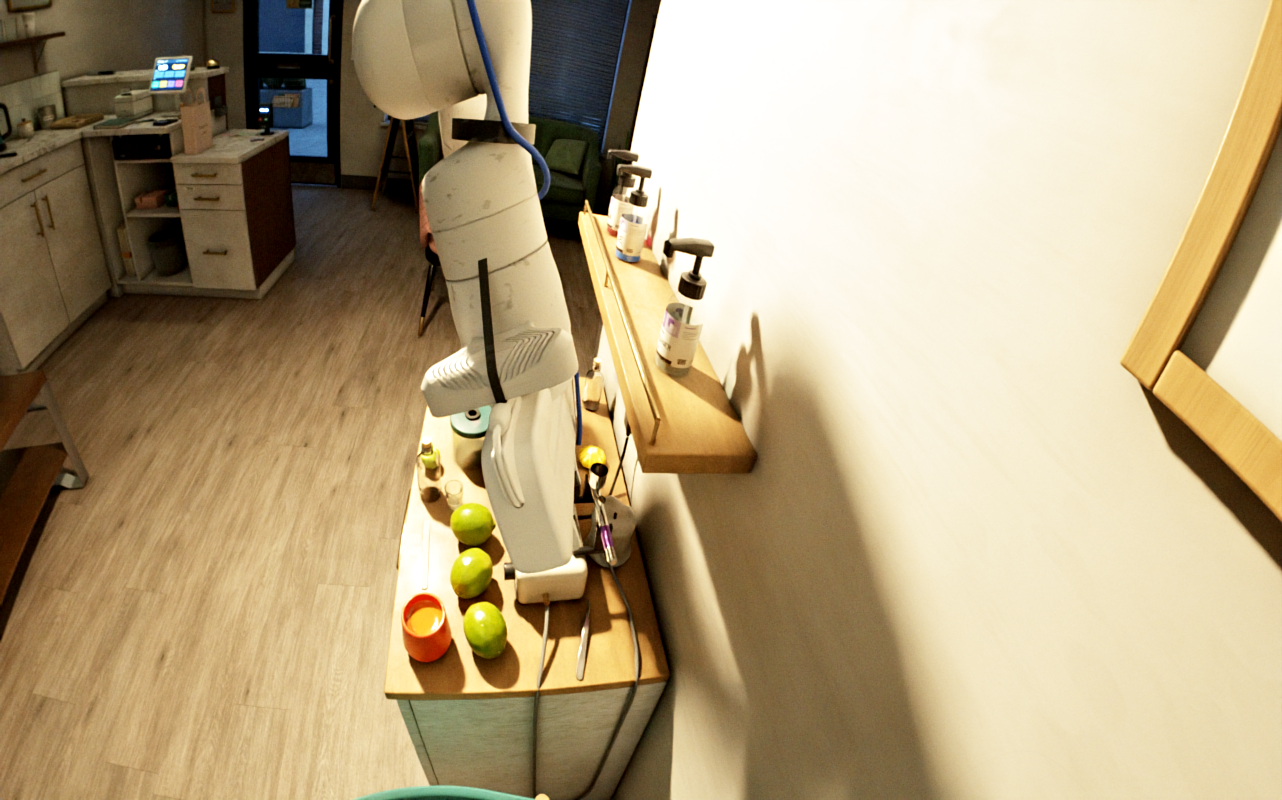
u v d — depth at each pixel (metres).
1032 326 0.200
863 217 0.325
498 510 0.242
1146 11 0.125
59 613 0.760
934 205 0.261
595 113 4.202
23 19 0.899
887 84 0.295
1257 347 0.094
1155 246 0.138
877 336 0.311
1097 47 0.152
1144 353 0.132
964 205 0.239
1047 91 0.181
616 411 0.994
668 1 0.797
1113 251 0.157
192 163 1.674
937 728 0.234
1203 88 0.109
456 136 0.225
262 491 1.415
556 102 4.049
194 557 1.128
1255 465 0.090
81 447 1.141
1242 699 0.091
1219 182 0.099
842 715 0.314
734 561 0.490
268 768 0.848
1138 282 0.146
